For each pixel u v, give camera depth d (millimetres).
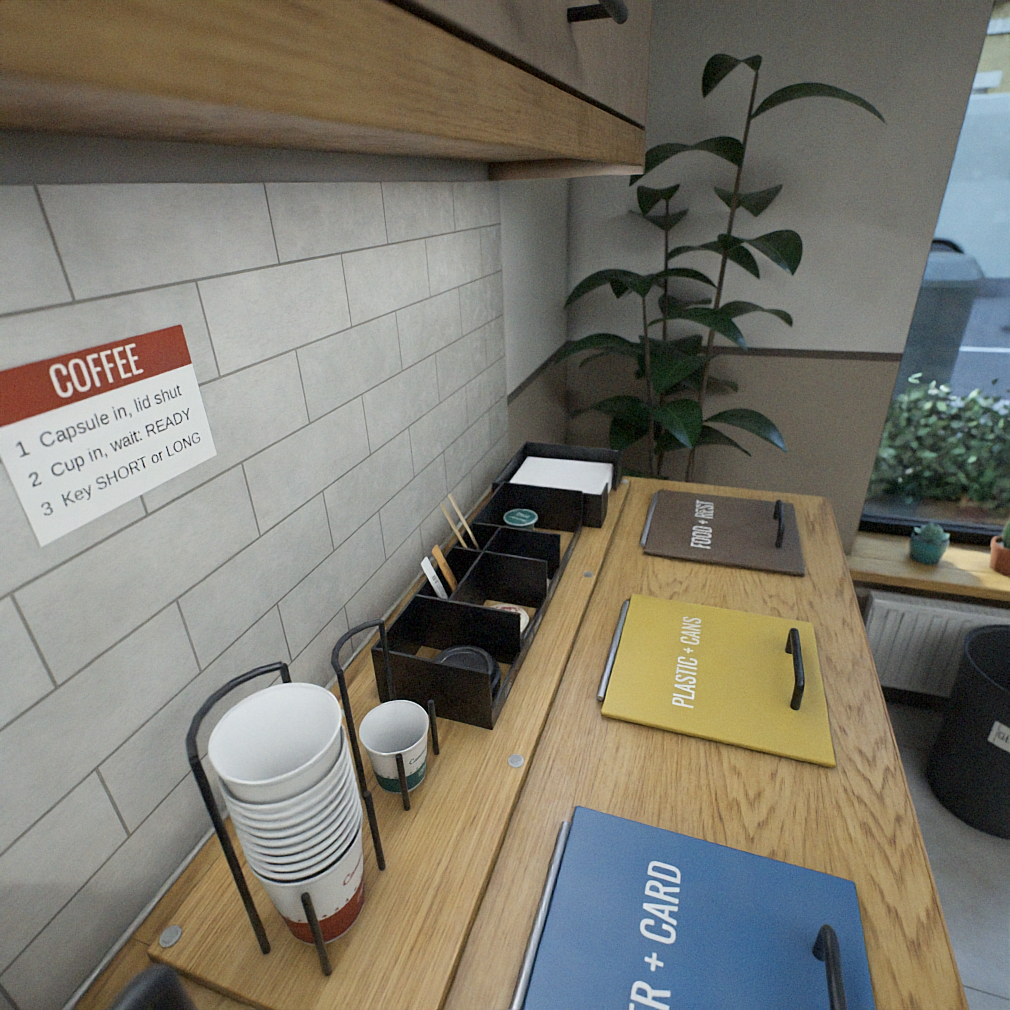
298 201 560
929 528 1588
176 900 494
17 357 351
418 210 772
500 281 1079
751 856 500
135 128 354
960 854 1406
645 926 456
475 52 328
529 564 768
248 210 504
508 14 365
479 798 551
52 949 415
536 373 1412
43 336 363
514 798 551
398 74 260
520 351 1279
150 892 490
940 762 1509
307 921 426
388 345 741
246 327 517
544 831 535
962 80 1181
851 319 1418
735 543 930
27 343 355
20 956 394
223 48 173
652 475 1418
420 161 790
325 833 391
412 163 772
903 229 1313
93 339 392
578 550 919
